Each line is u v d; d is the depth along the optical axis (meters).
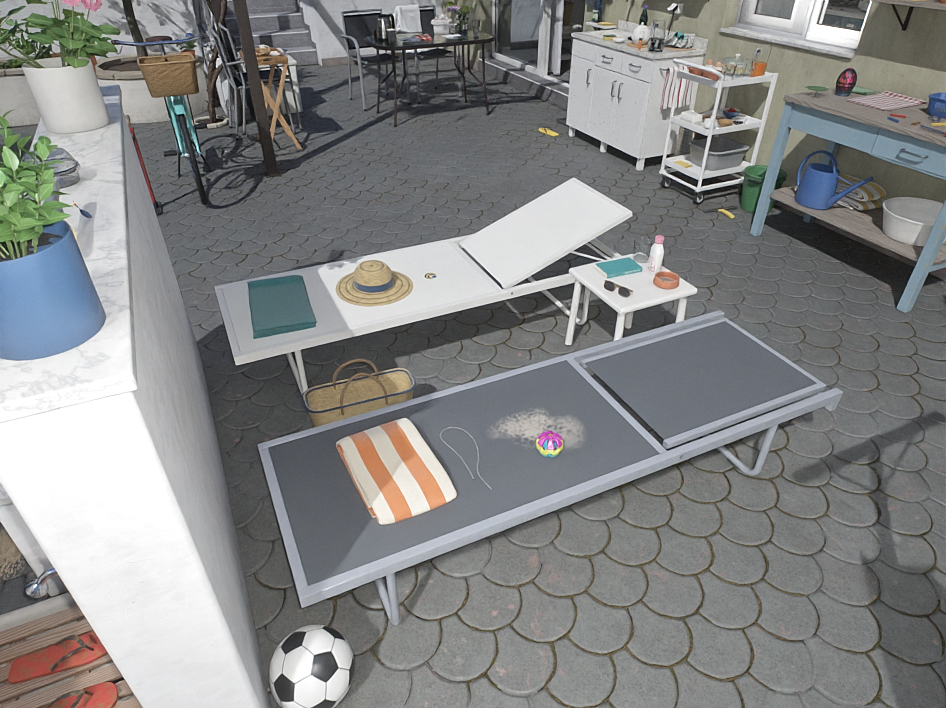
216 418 2.638
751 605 1.928
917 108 3.349
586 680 1.742
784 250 3.905
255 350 2.464
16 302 0.843
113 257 1.155
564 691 1.718
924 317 3.268
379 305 2.736
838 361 2.965
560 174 5.018
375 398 2.379
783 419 2.162
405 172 5.065
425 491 1.816
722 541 2.122
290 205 4.512
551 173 5.038
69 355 0.903
